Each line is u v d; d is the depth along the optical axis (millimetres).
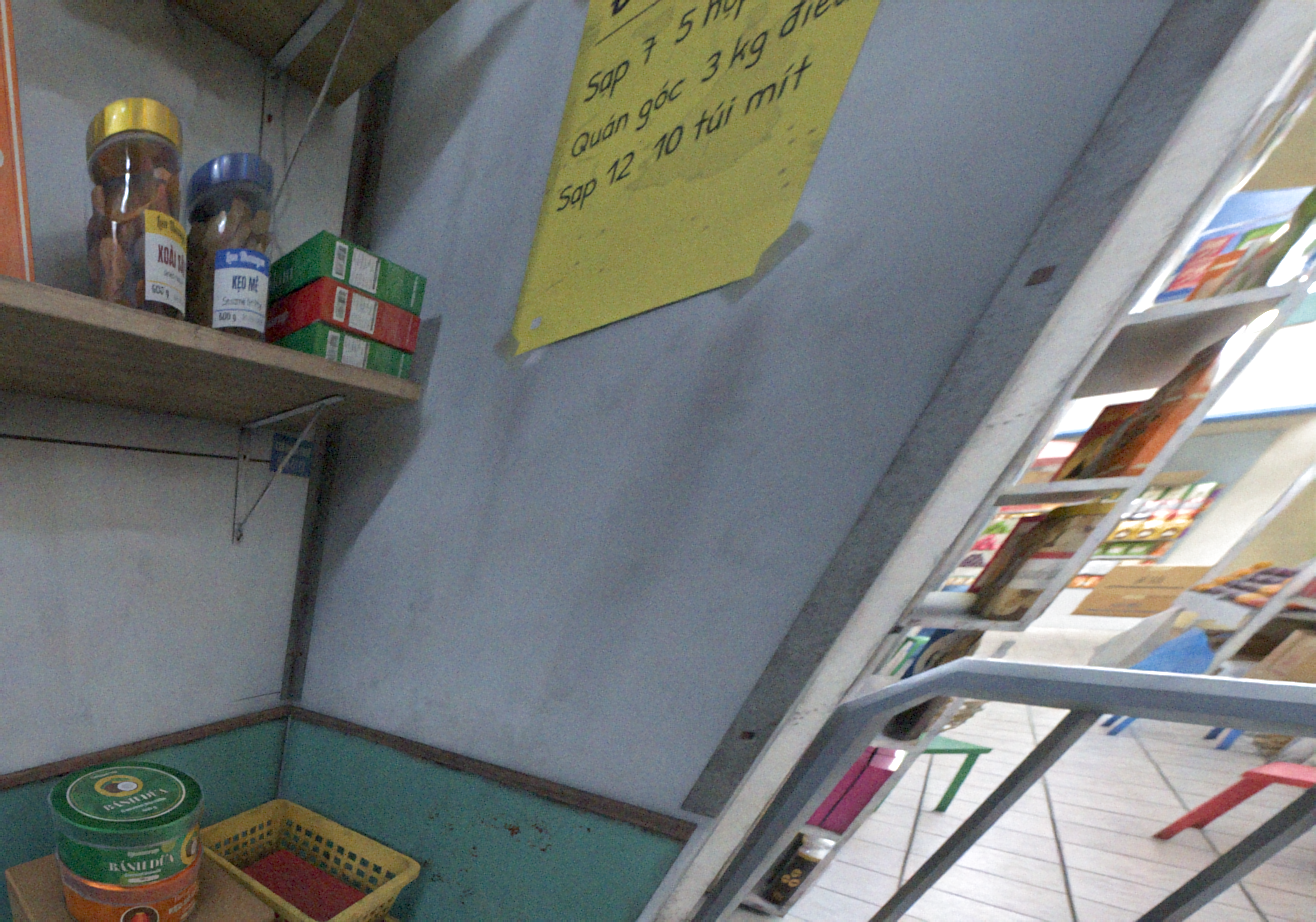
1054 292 328
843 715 469
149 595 733
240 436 707
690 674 518
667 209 452
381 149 626
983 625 1082
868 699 456
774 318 421
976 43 329
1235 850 349
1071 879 1604
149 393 554
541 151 511
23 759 728
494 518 629
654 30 433
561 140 497
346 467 777
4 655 650
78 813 523
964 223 347
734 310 437
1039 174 324
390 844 887
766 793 1205
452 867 797
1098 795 2103
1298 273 2822
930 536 944
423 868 843
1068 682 377
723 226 429
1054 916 1453
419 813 822
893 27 350
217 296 483
